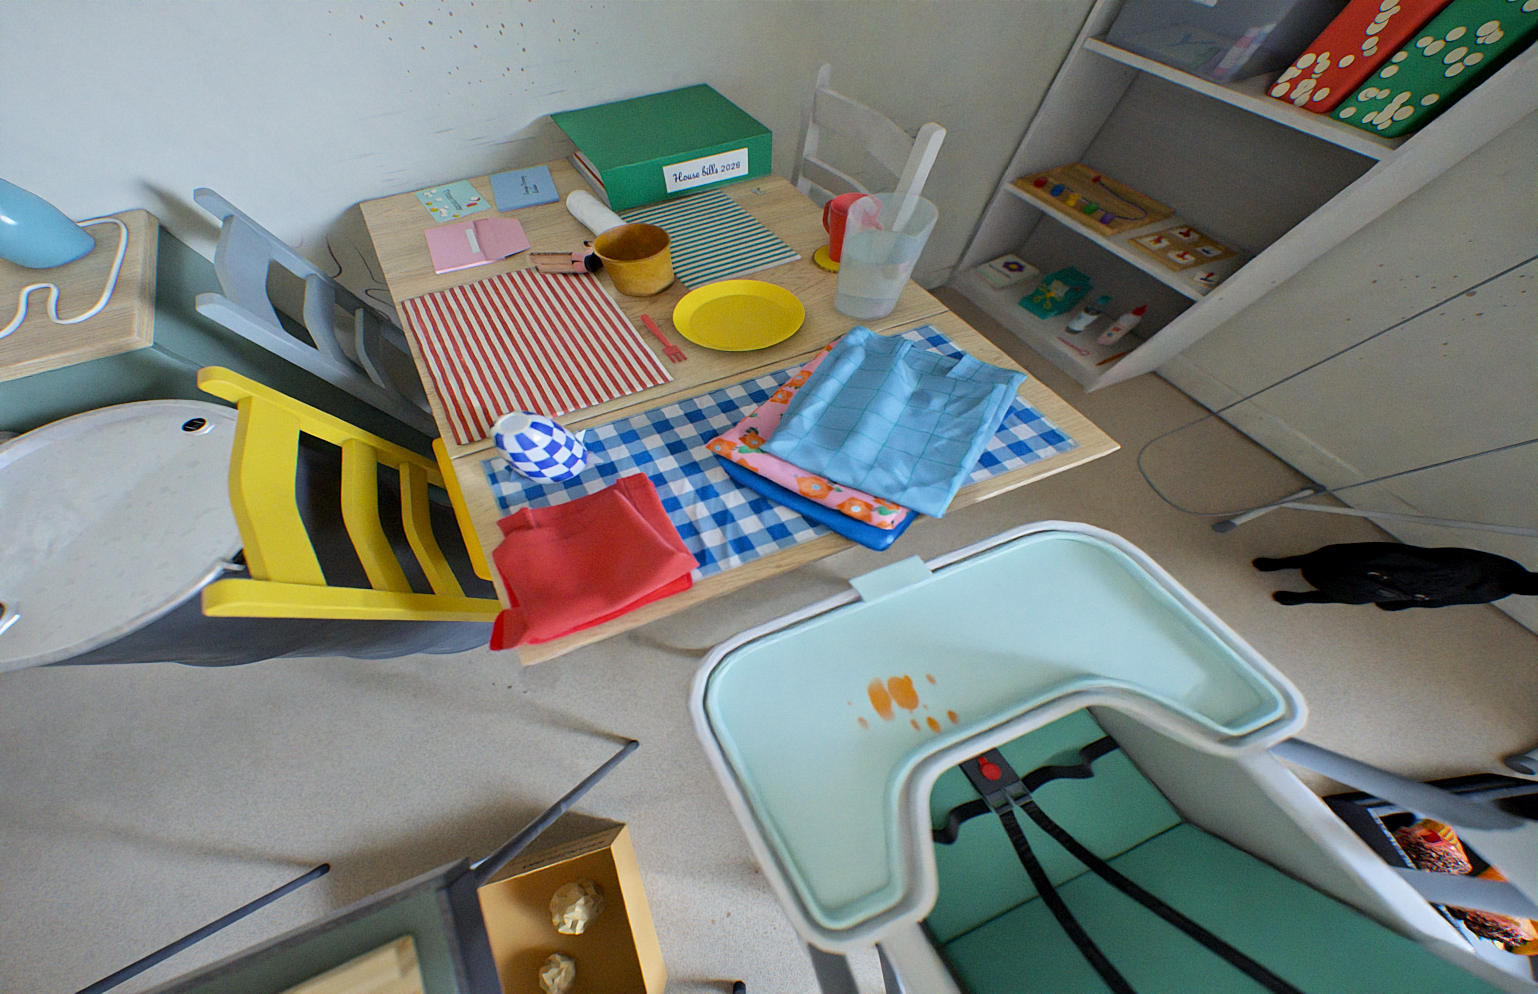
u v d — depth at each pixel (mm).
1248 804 393
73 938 899
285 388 825
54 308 615
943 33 921
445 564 639
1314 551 1067
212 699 1105
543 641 426
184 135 680
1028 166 1294
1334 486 1241
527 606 420
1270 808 375
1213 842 435
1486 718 989
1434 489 1092
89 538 536
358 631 738
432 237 756
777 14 798
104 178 691
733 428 528
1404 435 1088
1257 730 372
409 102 734
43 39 563
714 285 655
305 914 904
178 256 761
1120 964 364
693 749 1016
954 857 463
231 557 501
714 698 393
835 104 782
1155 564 433
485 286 690
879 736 385
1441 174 868
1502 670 1032
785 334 610
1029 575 446
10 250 626
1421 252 933
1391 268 976
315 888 923
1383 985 300
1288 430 1263
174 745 1059
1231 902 379
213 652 591
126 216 723
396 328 938
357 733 1057
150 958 663
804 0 793
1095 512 1254
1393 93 740
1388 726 988
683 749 1017
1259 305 1188
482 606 630
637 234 654
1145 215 1210
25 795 1021
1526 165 794
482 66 725
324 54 655
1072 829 470
